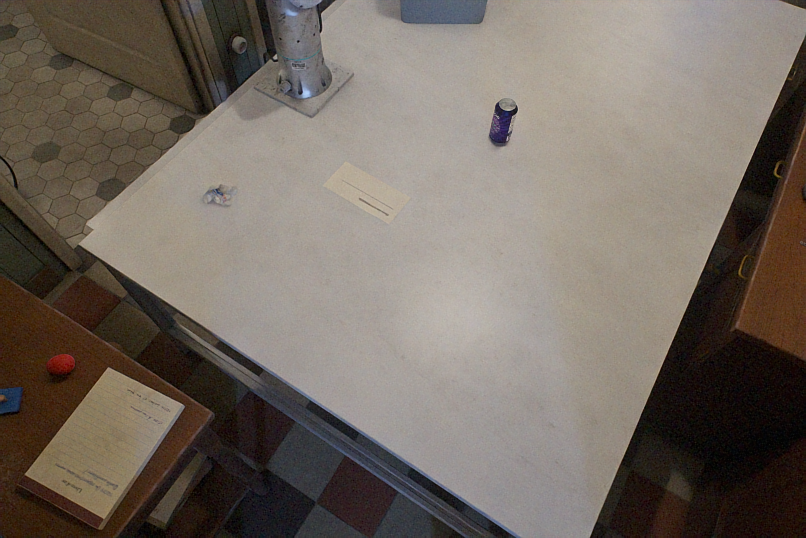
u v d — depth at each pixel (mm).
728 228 2310
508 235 1421
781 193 1446
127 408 1060
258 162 1517
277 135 1566
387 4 1854
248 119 1592
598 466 1150
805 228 1391
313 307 1309
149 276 1339
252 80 1672
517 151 1558
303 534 1717
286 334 1275
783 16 1865
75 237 2215
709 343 1479
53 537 967
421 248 1396
